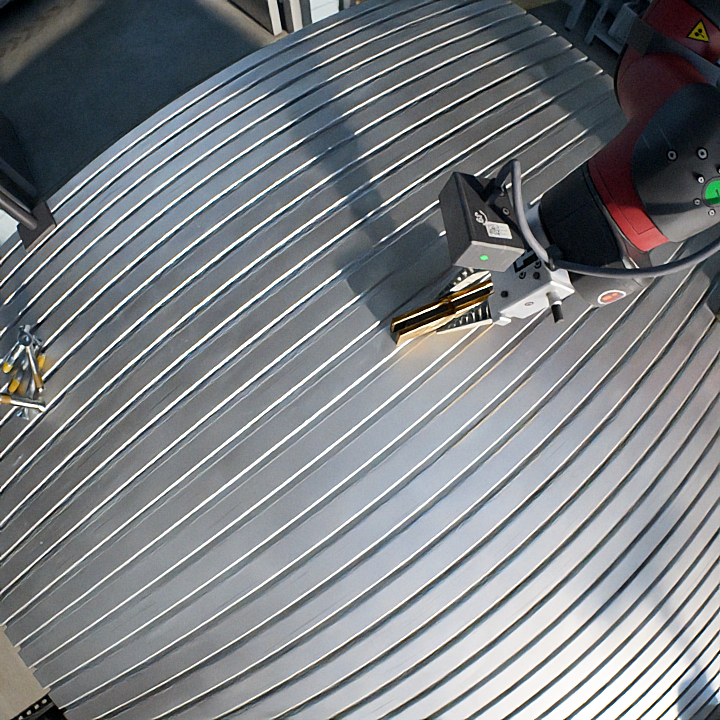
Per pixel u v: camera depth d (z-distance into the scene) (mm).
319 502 466
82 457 464
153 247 516
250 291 499
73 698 398
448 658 416
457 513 450
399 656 418
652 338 482
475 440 464
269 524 450
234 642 434
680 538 432
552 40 585
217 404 475
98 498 455
